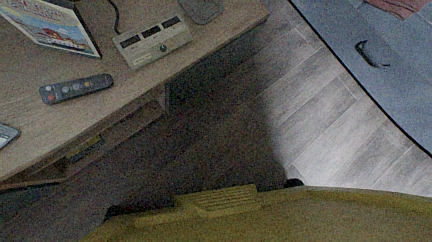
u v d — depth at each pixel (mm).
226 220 591
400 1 1025
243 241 404
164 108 971
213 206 694
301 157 1232
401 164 1350
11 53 571
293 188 911
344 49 1317
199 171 1104
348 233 382
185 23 687
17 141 530
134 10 662
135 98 605
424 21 1036
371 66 1255
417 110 1231
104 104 585
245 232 458
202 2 705
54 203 957
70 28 485
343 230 398
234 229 492
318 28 1367
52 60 584
